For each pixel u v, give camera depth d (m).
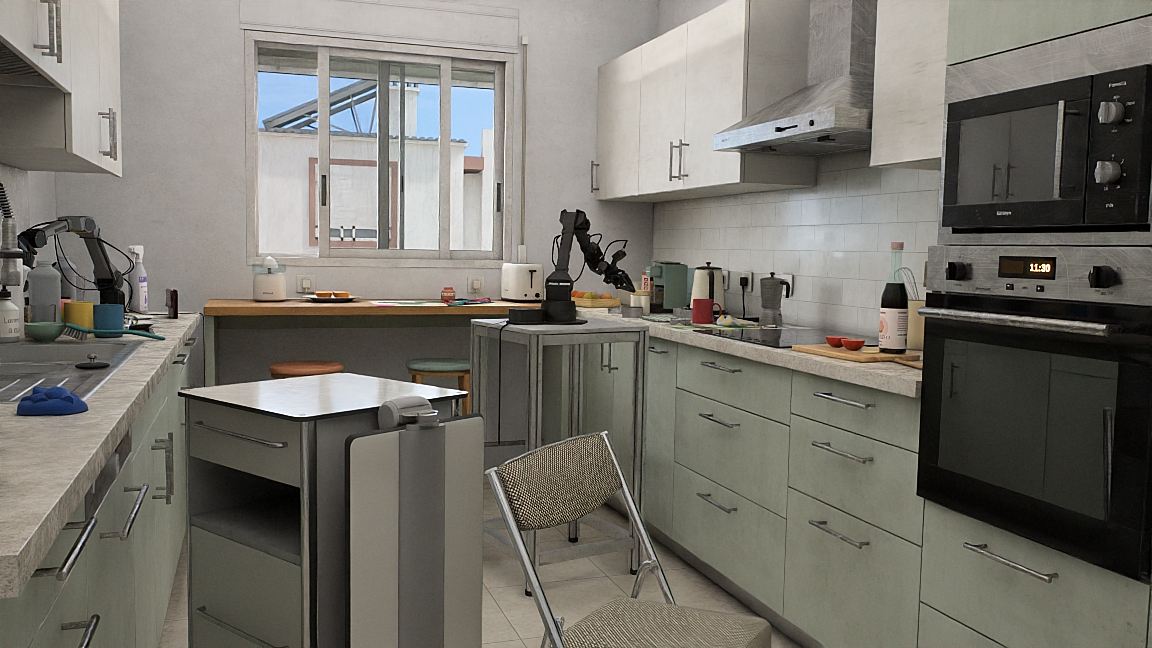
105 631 1.652
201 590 2.019
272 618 1.852
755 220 4.126
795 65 3.606
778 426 2.859
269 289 4.333
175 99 4.361
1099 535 1.745
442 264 4.826
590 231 5.079
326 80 4.583
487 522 3.636
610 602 1.993
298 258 4.592
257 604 1.884
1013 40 1.966
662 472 3.674
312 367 4.100
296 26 4.498
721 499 3.212
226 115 4.438
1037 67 1.906
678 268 4.388
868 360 2.555
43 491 1.094
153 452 2.465
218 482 2.076
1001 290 1.968
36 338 2.671
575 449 1.960
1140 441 1.662
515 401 5.018
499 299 4.853
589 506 1.919
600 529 3.664
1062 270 1.819
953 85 2.135
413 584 1.831
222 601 1.967
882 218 3.295
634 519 2.067
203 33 4.377
